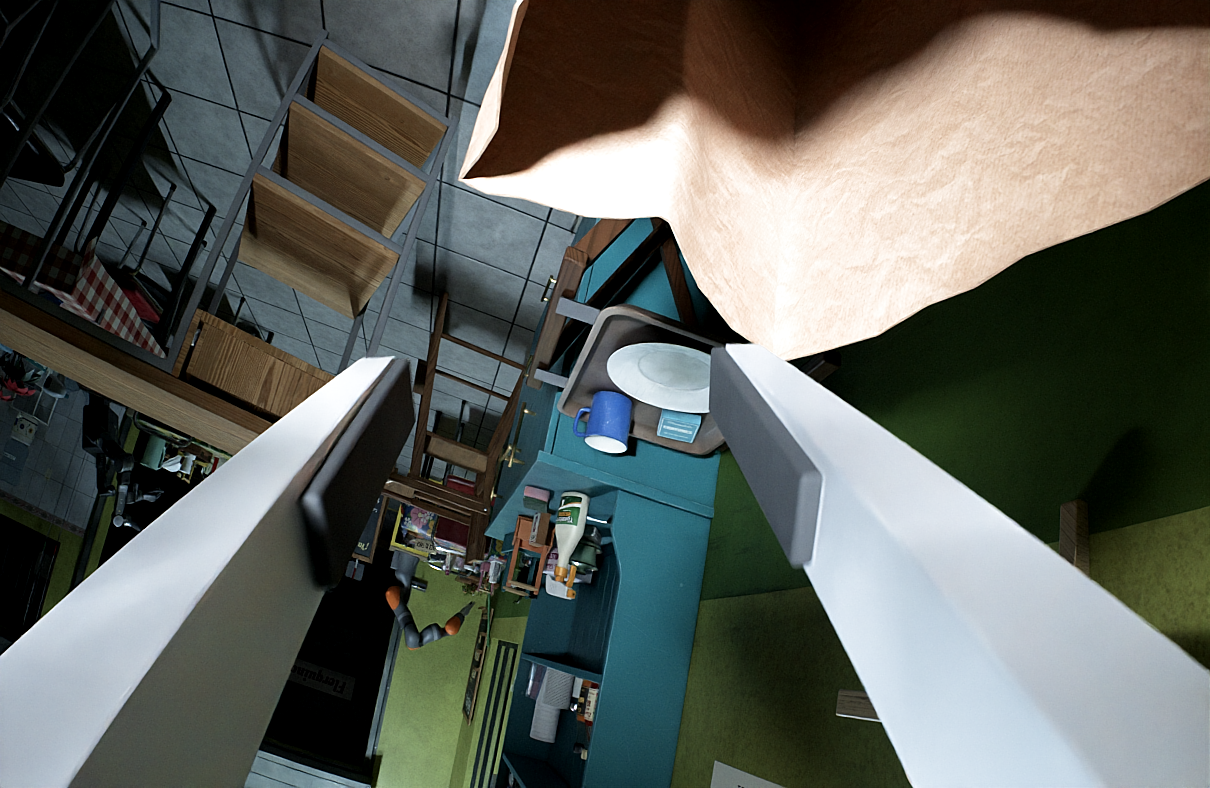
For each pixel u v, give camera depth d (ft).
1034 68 0.599
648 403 3.662
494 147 0.713
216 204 7.974
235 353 4.260
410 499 9.452
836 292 0.821
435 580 20.448
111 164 7.425
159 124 6.499
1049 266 2.156
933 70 0.767
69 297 5.111
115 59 5.522
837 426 0.172
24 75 5.410
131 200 8.253
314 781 16.425
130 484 11.624
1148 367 1.644
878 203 0.784
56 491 16.593
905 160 0.764
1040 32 0.593
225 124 6.372
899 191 0.754
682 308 4.486
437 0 4.611
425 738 19.012
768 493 0.182
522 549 7.042
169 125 6.497
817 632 3.107
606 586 6.934
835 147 0.905
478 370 11.320
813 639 3.122
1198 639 1.288
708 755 3.813
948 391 2.608
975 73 0.679
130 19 4.994
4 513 15.711
